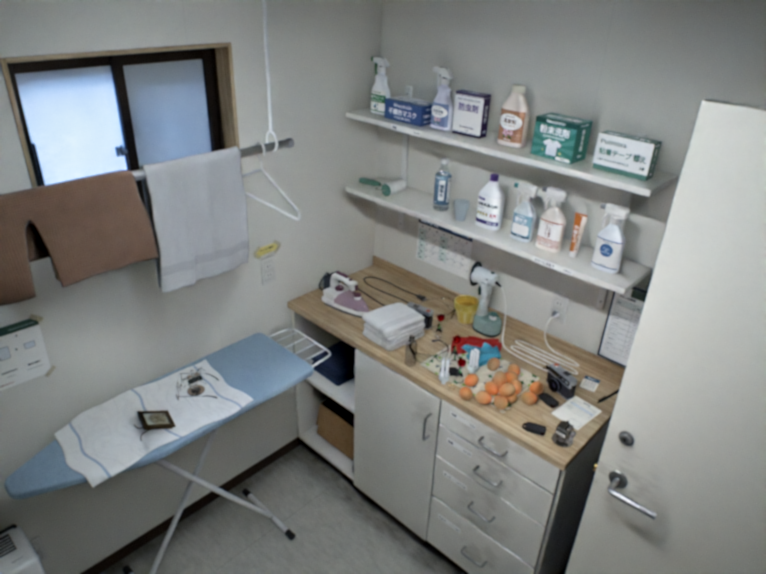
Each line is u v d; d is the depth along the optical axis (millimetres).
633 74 1780
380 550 2466
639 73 1767
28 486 1648
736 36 1563
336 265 2718
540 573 2046
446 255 2560
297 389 2781
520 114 1916
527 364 2200
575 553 1747
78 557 2214
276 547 2458
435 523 2322
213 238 1816
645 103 1784
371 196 2432
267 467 2853
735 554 1382
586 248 2043
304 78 2206
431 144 2418
